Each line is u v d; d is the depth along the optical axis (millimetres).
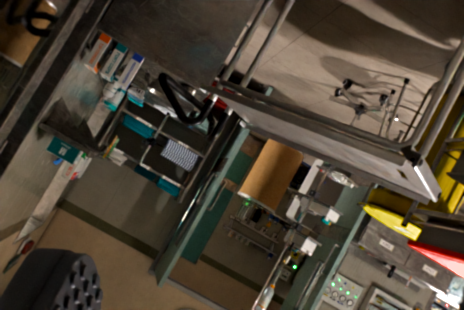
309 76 4239
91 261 113
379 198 2658
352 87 3955
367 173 1795
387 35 2913
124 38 2270
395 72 3306
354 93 4053
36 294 96
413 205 2317
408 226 2562
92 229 5477
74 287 104
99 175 5498
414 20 2621
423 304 6027
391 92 3574
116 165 5528
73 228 5448
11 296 96
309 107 5079
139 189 5559
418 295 6020
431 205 2569
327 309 5846
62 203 5431
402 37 2845
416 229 2533
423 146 1611
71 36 2187
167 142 5228
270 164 7321
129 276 5524
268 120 1850
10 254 3852
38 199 3591
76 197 5455
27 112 2151
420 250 2223
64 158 2288
